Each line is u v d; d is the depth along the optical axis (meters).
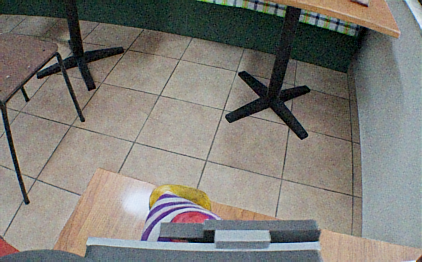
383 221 1.123
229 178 1.457
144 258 0.131
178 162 1.496
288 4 1.014
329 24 1.754
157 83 1.835
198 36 2.143
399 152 1.133
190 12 2.029
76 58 1.849
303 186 1.452
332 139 1.649
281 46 1.489
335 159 1.564
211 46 2.106
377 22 0.972
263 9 1.800
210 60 2.005
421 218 0.838
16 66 1.164
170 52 2.035
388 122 1.310
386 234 1.061
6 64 1.172
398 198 1.047
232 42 2.112
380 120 1.415
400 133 1.158
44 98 1.710
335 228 1.319
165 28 2.158
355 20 0.982
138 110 1.690
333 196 1.424
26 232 1.205
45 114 1.633
